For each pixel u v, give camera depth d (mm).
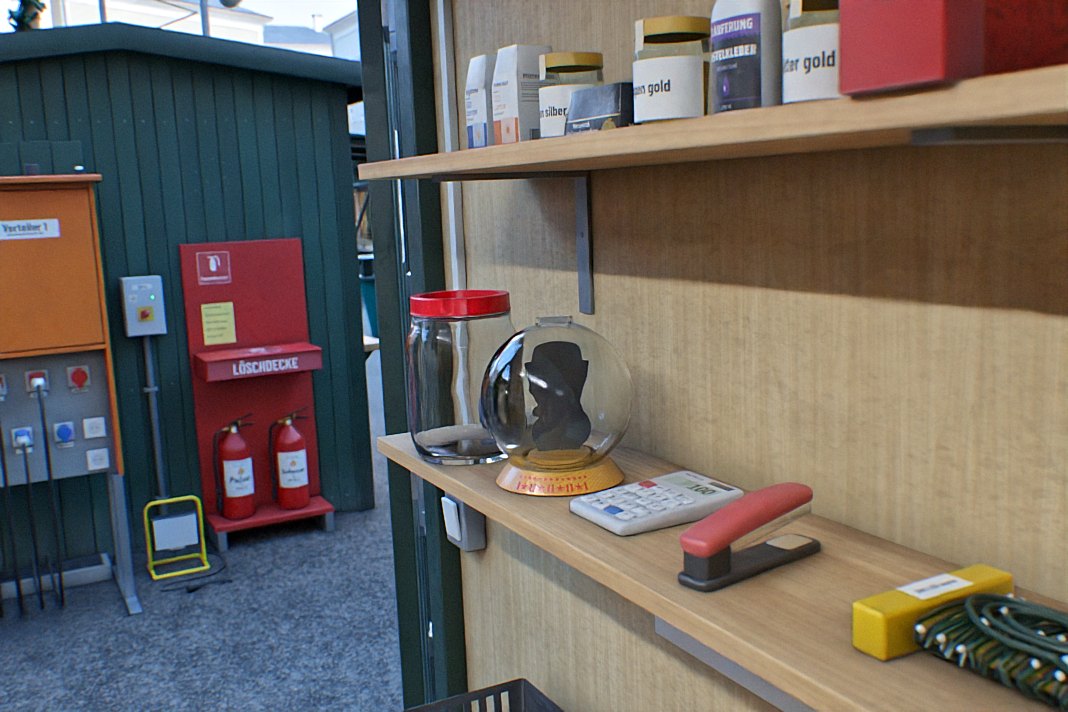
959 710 620
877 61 549
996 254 790
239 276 5256
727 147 738
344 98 5415
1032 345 772
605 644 1401
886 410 907
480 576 1762
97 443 4516
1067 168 731
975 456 828
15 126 4734
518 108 1179
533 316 1482
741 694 1141
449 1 1607
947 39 512
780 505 859
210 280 5192
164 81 5005
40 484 4840
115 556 4789
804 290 982
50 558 4722
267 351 5152
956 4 512
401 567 1993
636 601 848
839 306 943
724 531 824
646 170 1192
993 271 795
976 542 837
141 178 5010
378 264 1901
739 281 1066
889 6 538
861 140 712
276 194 5318
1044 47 545
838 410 959
